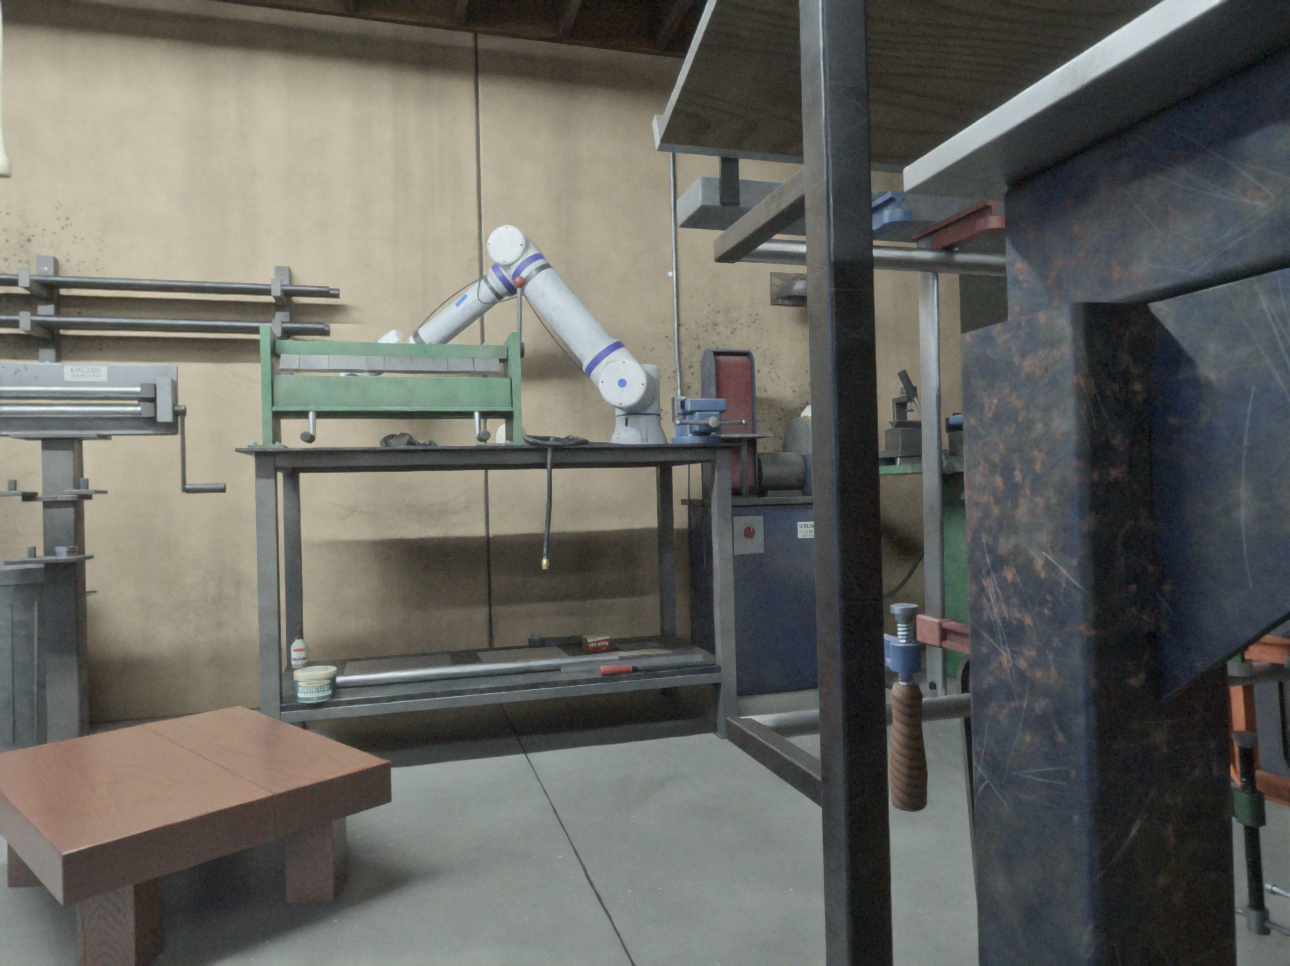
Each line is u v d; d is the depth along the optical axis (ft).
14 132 9.558
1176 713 1.146
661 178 11.678
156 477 9.902
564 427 11.250
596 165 11.425
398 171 10.710
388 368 7.827
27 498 7.193
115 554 9.773
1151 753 1.134
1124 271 1.164
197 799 4.808
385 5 10.570
